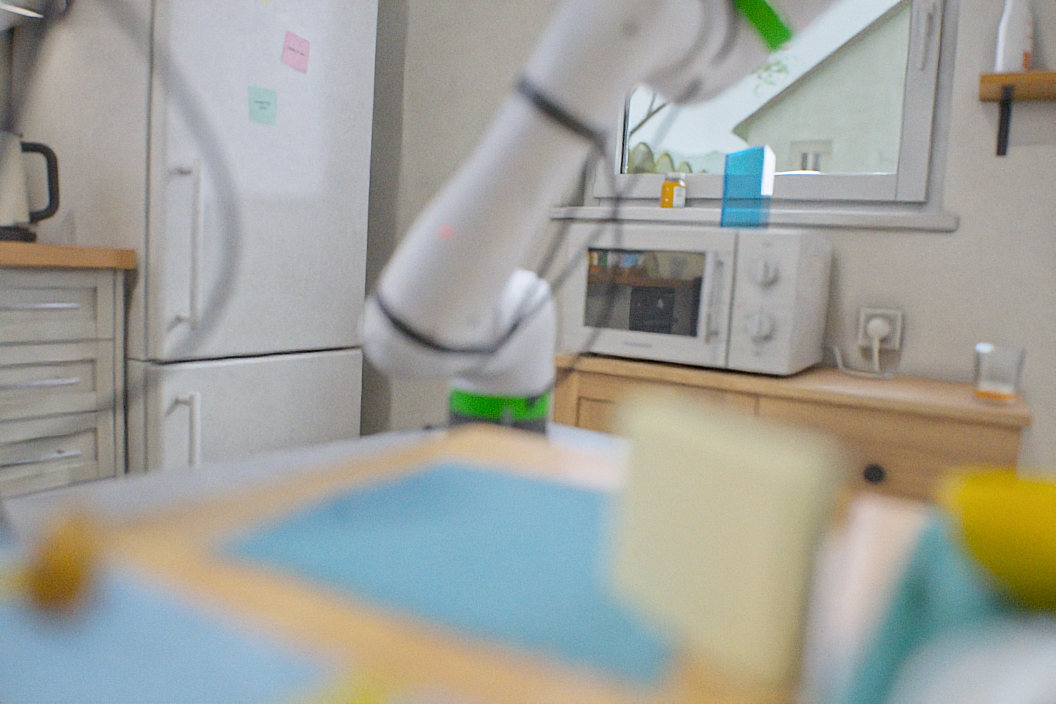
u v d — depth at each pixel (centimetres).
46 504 72.4
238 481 84.6
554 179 75.9
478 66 209.5
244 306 167.1
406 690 26.5
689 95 80.2
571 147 73.9
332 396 193.7
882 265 159.9
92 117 158.6
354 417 201.5
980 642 25.6
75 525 31.6
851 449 128.1
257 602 32.6
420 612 32.2
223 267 161.2
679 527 31.2
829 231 165.1
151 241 149.7
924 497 122.6
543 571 37.8
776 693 27.6
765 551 26.7
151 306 151.0
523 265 206.2
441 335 81.4
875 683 25.5
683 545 31.0
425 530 42.6
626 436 35.0
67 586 27.8
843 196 172.5
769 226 171.8
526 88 72.3
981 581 34.9
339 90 183.8
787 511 25.8
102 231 158.9
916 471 123.0
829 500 26.5
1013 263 147.1
